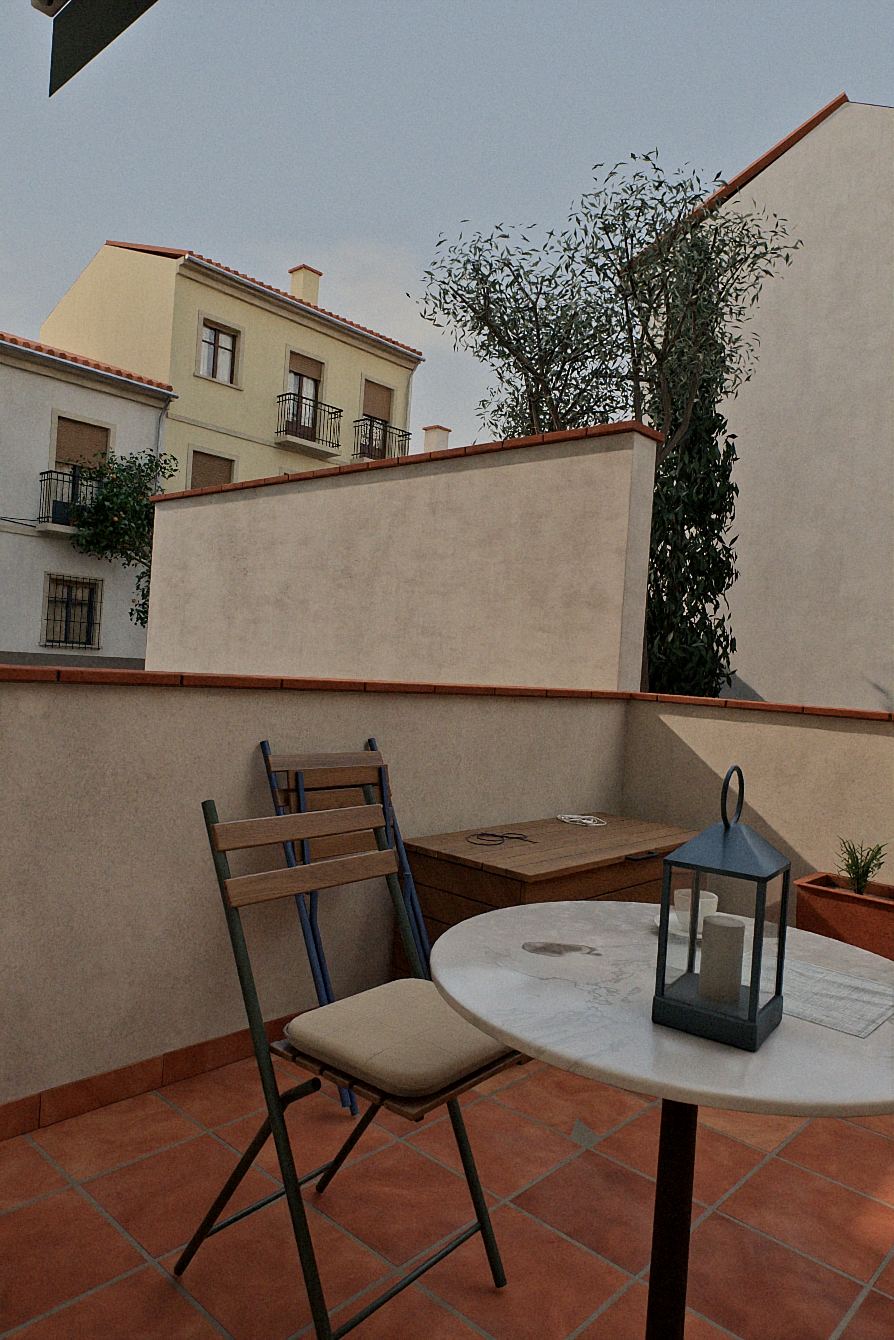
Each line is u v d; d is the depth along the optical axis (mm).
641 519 4042
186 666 6402
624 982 1061
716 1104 797
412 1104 1240
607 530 4037
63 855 1992
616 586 3993
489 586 4499
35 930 1954
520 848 2728
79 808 2013
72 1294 1484
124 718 2082
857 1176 2001
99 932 2064
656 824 3343
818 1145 2126
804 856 3237
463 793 2996
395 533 4980
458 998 981
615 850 2794
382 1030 1392
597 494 4081
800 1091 805
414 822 2827
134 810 2113
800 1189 1934
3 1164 1835
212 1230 1535
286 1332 1431
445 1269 1605
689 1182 1103
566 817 3337
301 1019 1422
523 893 2417
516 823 3166
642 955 1168
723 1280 1624
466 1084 1312
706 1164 2011
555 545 4230
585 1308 1530
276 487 5752
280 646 5657
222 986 2323
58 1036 2005
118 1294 1490
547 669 4234
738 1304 1564
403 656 4899
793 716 3284
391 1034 1378
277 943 2449
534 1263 1637
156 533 6764
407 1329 1455
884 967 1185
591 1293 1567
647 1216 1801
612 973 1090
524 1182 1893
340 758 2512
